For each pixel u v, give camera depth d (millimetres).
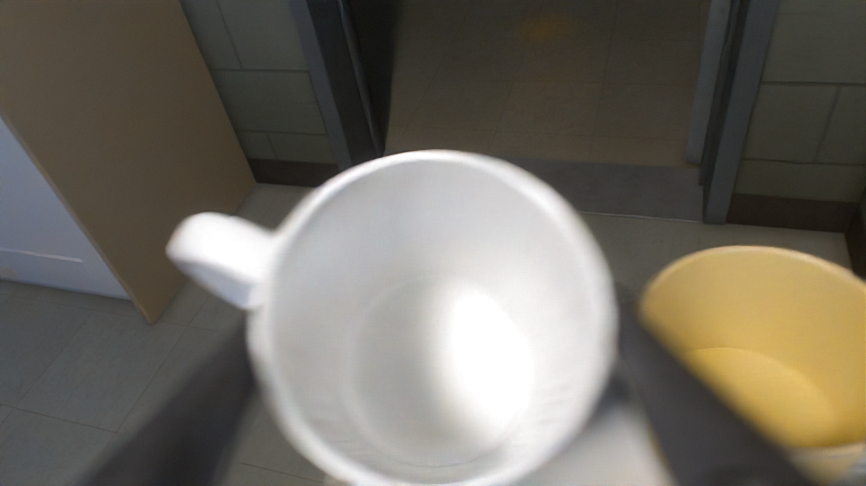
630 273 1549
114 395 1509
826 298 270
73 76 1350
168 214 1669
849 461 224
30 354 1644
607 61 2260
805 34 1251
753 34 1268
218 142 1836
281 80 1717
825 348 281
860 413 263
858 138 1368
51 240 1519
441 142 2053
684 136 1896
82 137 1387
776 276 280
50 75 1297
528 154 1943
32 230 1511
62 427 1465
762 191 1528
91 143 1411
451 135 2073
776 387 298
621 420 306
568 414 146
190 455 115
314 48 1597
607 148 1908
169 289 1702
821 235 1548
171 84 1631
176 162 1678
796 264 271
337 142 1801
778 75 1322
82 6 1353
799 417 286
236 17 1614
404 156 168
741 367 308
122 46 1467
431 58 2461
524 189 165
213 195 1839
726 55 1461
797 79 1317
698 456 100
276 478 1297
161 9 1571
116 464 107
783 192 1513
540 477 292
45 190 1358
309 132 1822
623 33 2385
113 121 1464
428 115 2177
